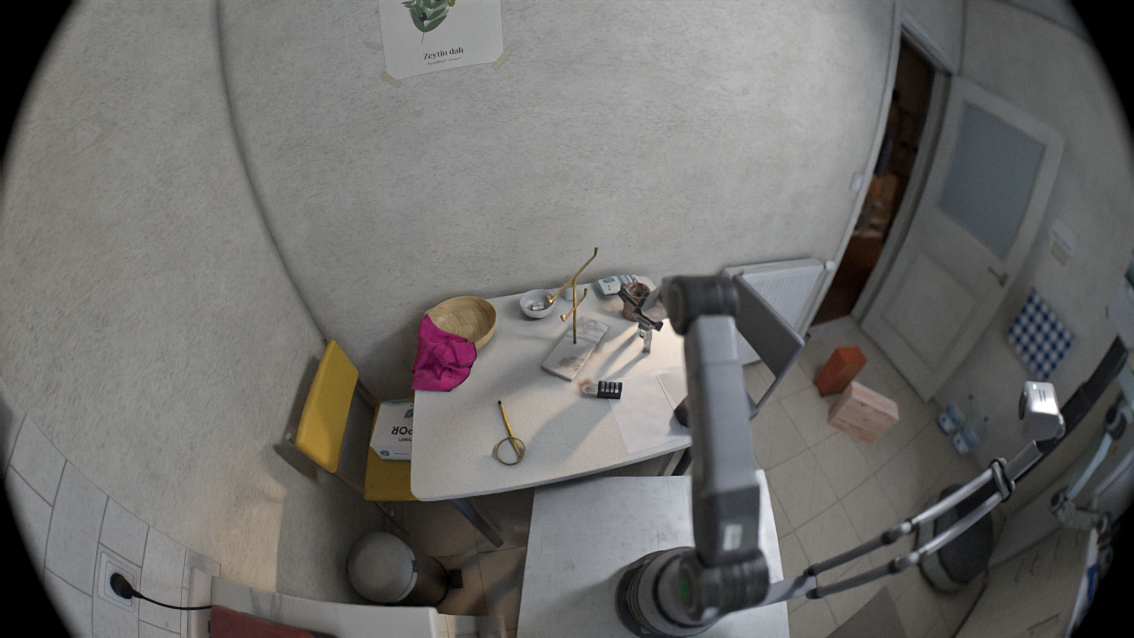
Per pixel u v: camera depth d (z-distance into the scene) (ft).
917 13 1.763
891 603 2.243
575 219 3.394
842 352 4.902
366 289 3.276
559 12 2.038
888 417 3.956
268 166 2.111
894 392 5.194
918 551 0.636
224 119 1.548
